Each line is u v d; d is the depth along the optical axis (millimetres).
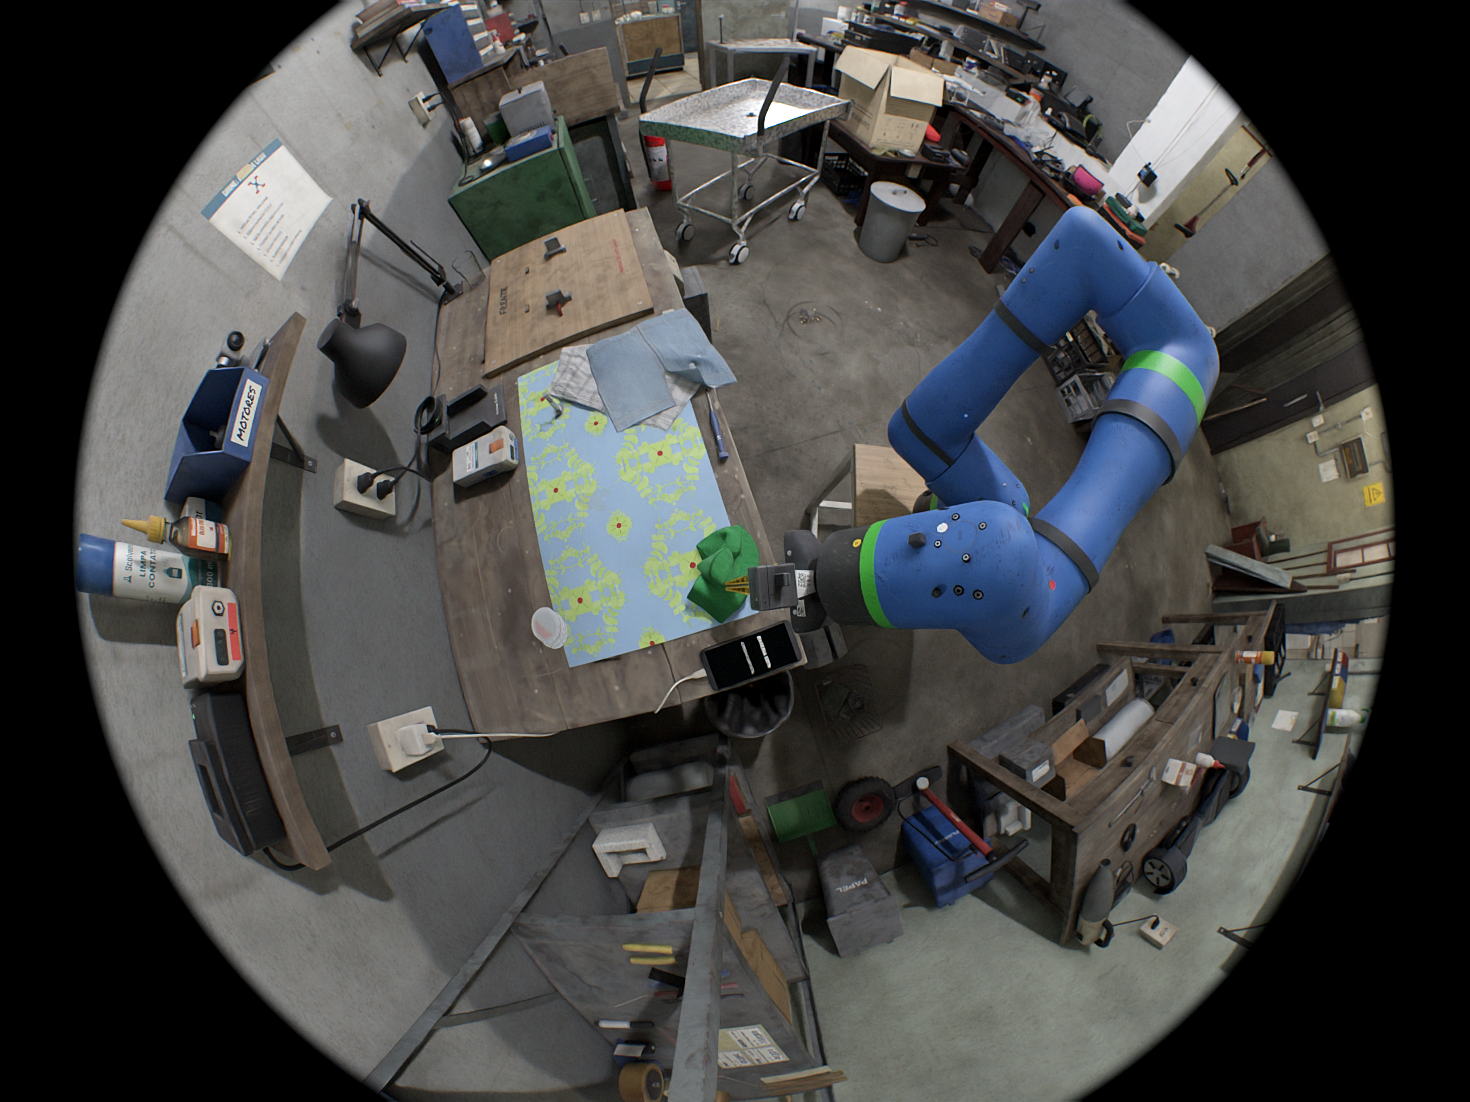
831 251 1671
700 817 741
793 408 1492
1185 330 168
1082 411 1379
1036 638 263
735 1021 287
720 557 523
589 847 694
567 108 789
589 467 612
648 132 980
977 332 404
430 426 550
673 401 627
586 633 564
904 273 1650
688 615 569
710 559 530
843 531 350
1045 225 1344
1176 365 185
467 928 266
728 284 1619
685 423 623
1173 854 303
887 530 294
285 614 240
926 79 724
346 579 365
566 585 577
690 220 1577
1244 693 453
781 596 337
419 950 170
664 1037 271
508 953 291
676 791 962
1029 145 931
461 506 606
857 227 1720
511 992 229
